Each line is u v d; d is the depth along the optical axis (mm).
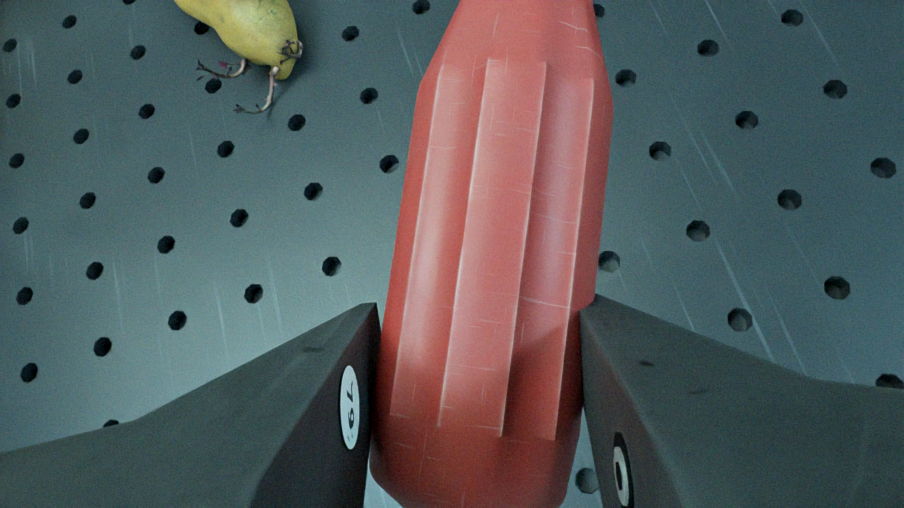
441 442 80
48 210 435
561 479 85
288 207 401
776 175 351
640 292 345
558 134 87
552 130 87
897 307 319
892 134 346
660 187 361
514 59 86
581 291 87
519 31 88
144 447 55
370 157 401
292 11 448
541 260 85
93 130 449
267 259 393
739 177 354
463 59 91
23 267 424
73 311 407
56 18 489
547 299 85
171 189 421
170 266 404
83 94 460
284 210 401
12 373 401
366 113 411
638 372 63
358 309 98
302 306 379
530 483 82
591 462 324
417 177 91
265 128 422
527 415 82
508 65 86
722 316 334
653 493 51
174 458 53
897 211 333
